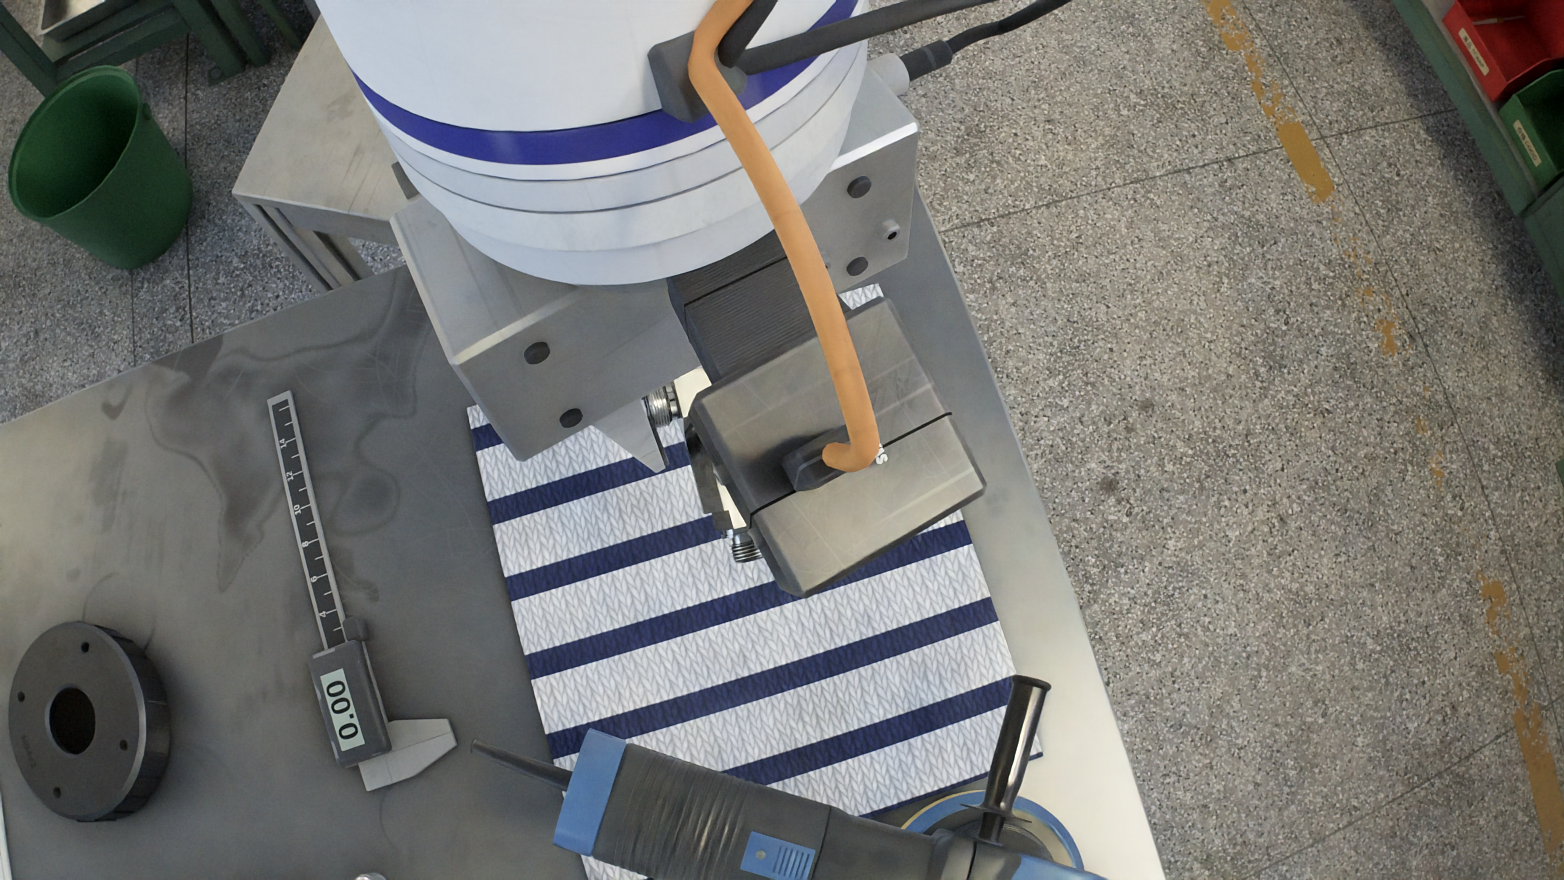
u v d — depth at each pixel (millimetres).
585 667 514
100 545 535
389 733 504
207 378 565
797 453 177
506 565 529
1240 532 1397
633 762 403
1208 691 1335
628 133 156
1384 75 1633
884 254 284
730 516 368
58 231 1350
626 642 518
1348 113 1605
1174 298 1500
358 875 471
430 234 235
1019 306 1495
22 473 548
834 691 511
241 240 1543
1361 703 1322
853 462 157
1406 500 1407
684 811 392
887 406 197
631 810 392
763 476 193
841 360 144
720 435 192
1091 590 1377
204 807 493
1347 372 1466
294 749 504
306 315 575
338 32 149
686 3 137
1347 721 1316
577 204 171
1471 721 1307
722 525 372
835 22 154
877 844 391
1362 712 1319
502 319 225
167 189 1466
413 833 493
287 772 500
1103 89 1607
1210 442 1435
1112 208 1542
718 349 199
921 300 574
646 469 544
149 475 548
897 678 512
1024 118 1588
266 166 778
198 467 549
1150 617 1366
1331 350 1476
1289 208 1547
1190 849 1273
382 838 492
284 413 554
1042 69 1617
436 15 131
